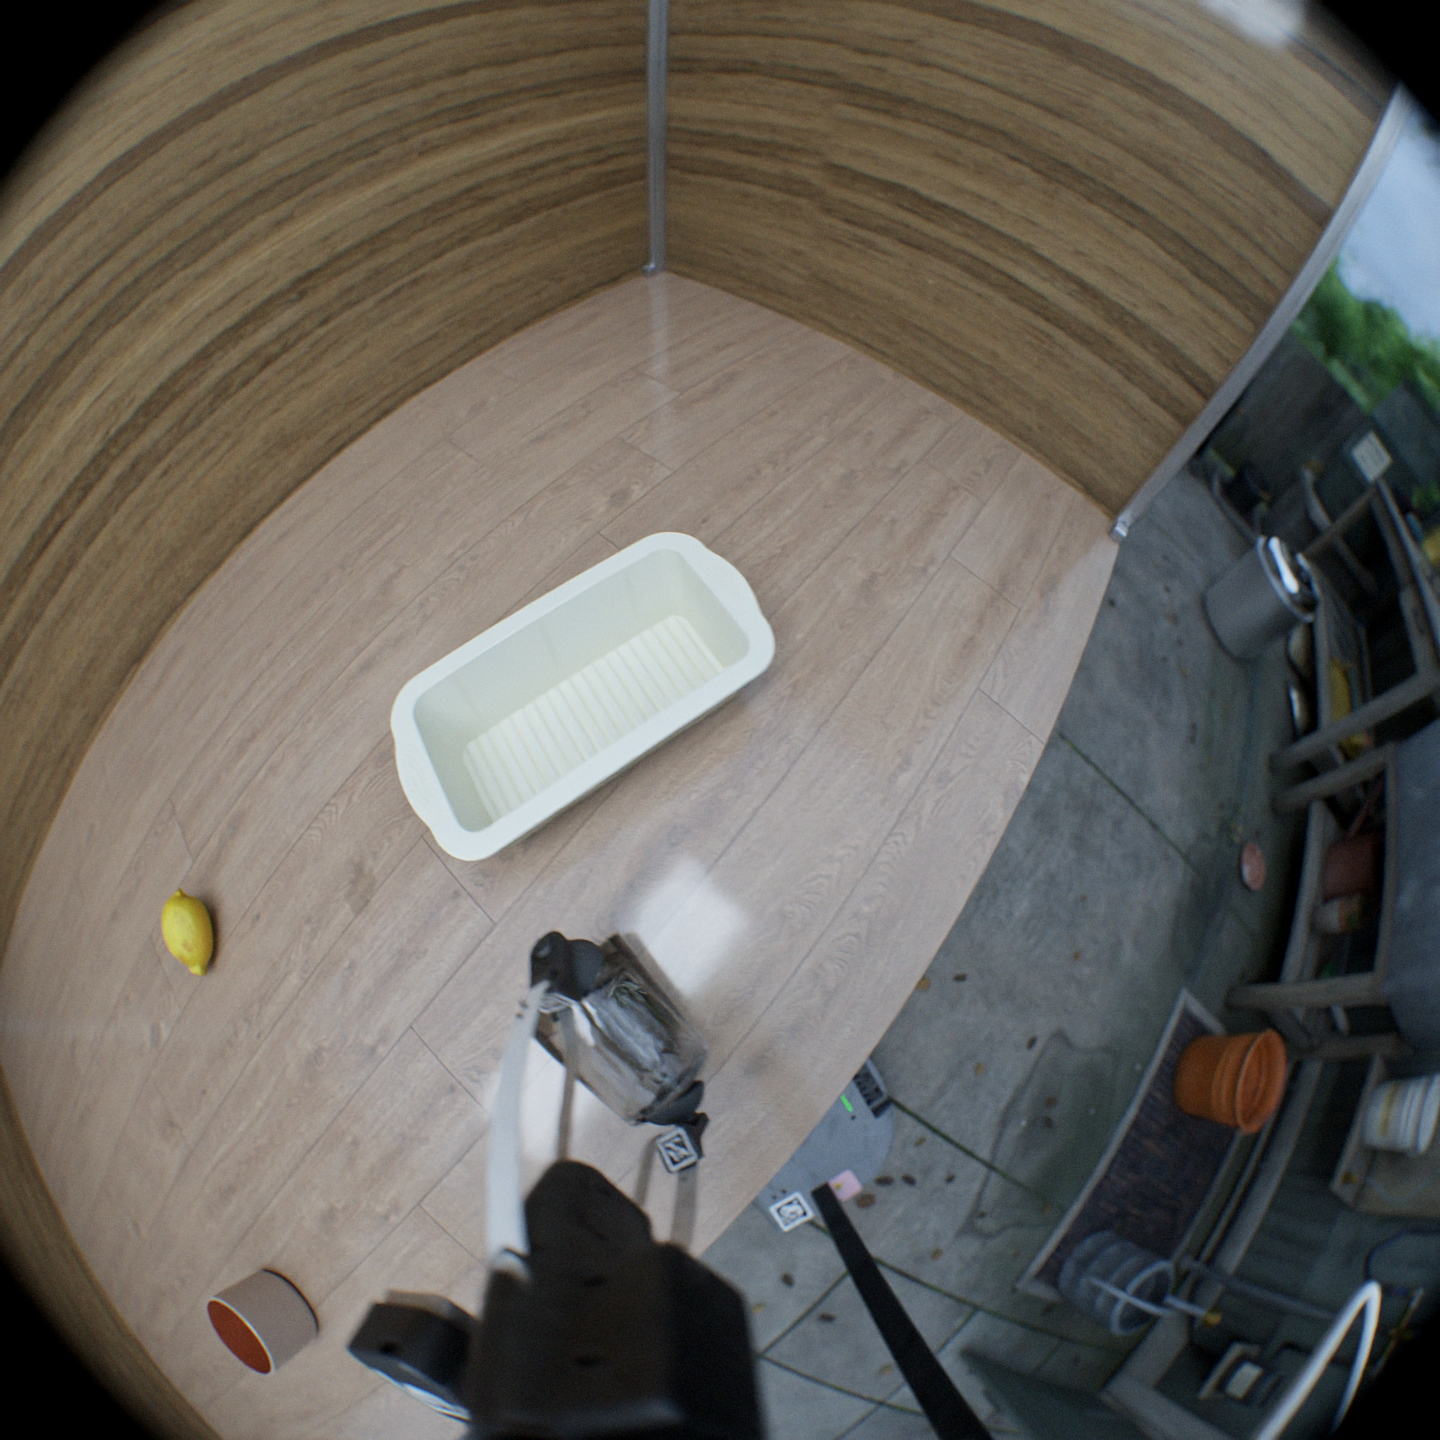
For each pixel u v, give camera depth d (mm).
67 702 268
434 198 350
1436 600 660
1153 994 1001
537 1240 92
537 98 323
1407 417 715
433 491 468
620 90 377
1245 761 1293
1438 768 517
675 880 350
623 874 348
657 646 411
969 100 265
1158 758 1260
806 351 603
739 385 558
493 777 362
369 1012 290
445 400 530
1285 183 119
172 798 320
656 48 333
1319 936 864
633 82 375
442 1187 247
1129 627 1434
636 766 378
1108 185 257
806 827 370
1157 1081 907
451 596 421
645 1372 52
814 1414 557
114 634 310
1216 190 181
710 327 613
